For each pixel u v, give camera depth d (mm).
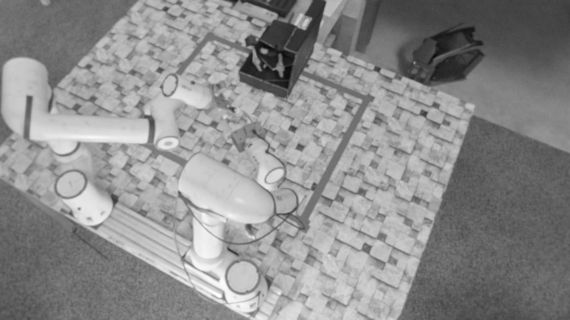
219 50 2109
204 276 1375
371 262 1626
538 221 2625
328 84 2024
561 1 3581
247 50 2113
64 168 1505
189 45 2121
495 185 2736
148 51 2097
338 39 3011
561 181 2761
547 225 2613
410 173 1810
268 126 1905
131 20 2194
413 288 2417
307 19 1762
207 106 1429
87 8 3406
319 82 2028
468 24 3415
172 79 1323
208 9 2242
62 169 1507
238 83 2015
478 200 2684
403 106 1974
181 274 1549
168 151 1834
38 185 1745
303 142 1870
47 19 3341
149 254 1580
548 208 2668
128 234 1615
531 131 2938
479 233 2580
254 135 1434
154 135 1307
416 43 3301
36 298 2340
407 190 1772
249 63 2042
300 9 2545
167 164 1804
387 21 3406
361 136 1892
